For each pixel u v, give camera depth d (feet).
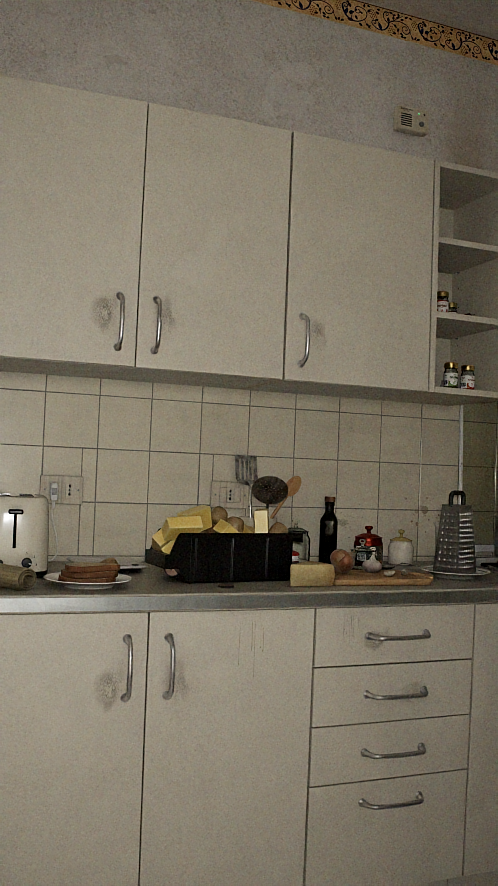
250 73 8.233
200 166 6.859
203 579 6.403
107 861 5.670
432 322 7.644
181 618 5.893
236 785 6.020
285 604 6.112
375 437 8.646
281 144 7.127
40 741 5.525
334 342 7.277
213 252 6.889
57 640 5.578
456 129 9.109
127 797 5.730
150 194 6.702
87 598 5.593
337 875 6.304
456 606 6.724
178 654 5.880
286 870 6.151
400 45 8.870
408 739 6.545
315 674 6.261
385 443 8.688
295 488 7.882
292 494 7.858
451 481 8.975
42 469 7.429
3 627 5.453
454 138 9.097
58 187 6.437
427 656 6.618
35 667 5.523
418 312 7.592
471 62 9.202
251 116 8.229
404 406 8.777
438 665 6.654
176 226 6.777
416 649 6.582
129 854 5.727
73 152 6.483
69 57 7.584
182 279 6.789
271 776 6.120
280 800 6.143
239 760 6.032
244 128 7.006
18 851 5.457
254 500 8.151
